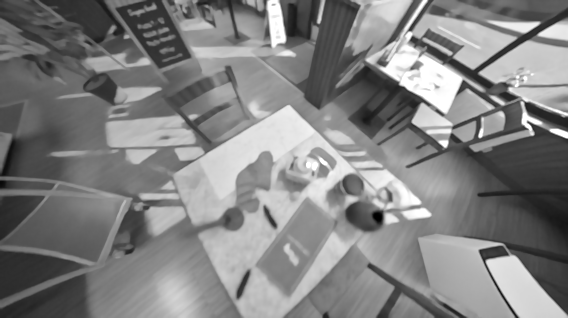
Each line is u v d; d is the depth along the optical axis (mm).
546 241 1045
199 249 1000
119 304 797
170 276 906
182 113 653
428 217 1142
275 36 2133
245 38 2344
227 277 392
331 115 1623
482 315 616
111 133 1427
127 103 1634
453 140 1526
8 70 1938
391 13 1011
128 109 1589
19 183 1124
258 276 397
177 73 1903
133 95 1699
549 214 1144
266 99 1701
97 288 825
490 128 1128
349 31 857
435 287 859
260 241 441
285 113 677
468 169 1367
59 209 839
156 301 828
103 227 814
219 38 2364
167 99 563
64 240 758
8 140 1280
